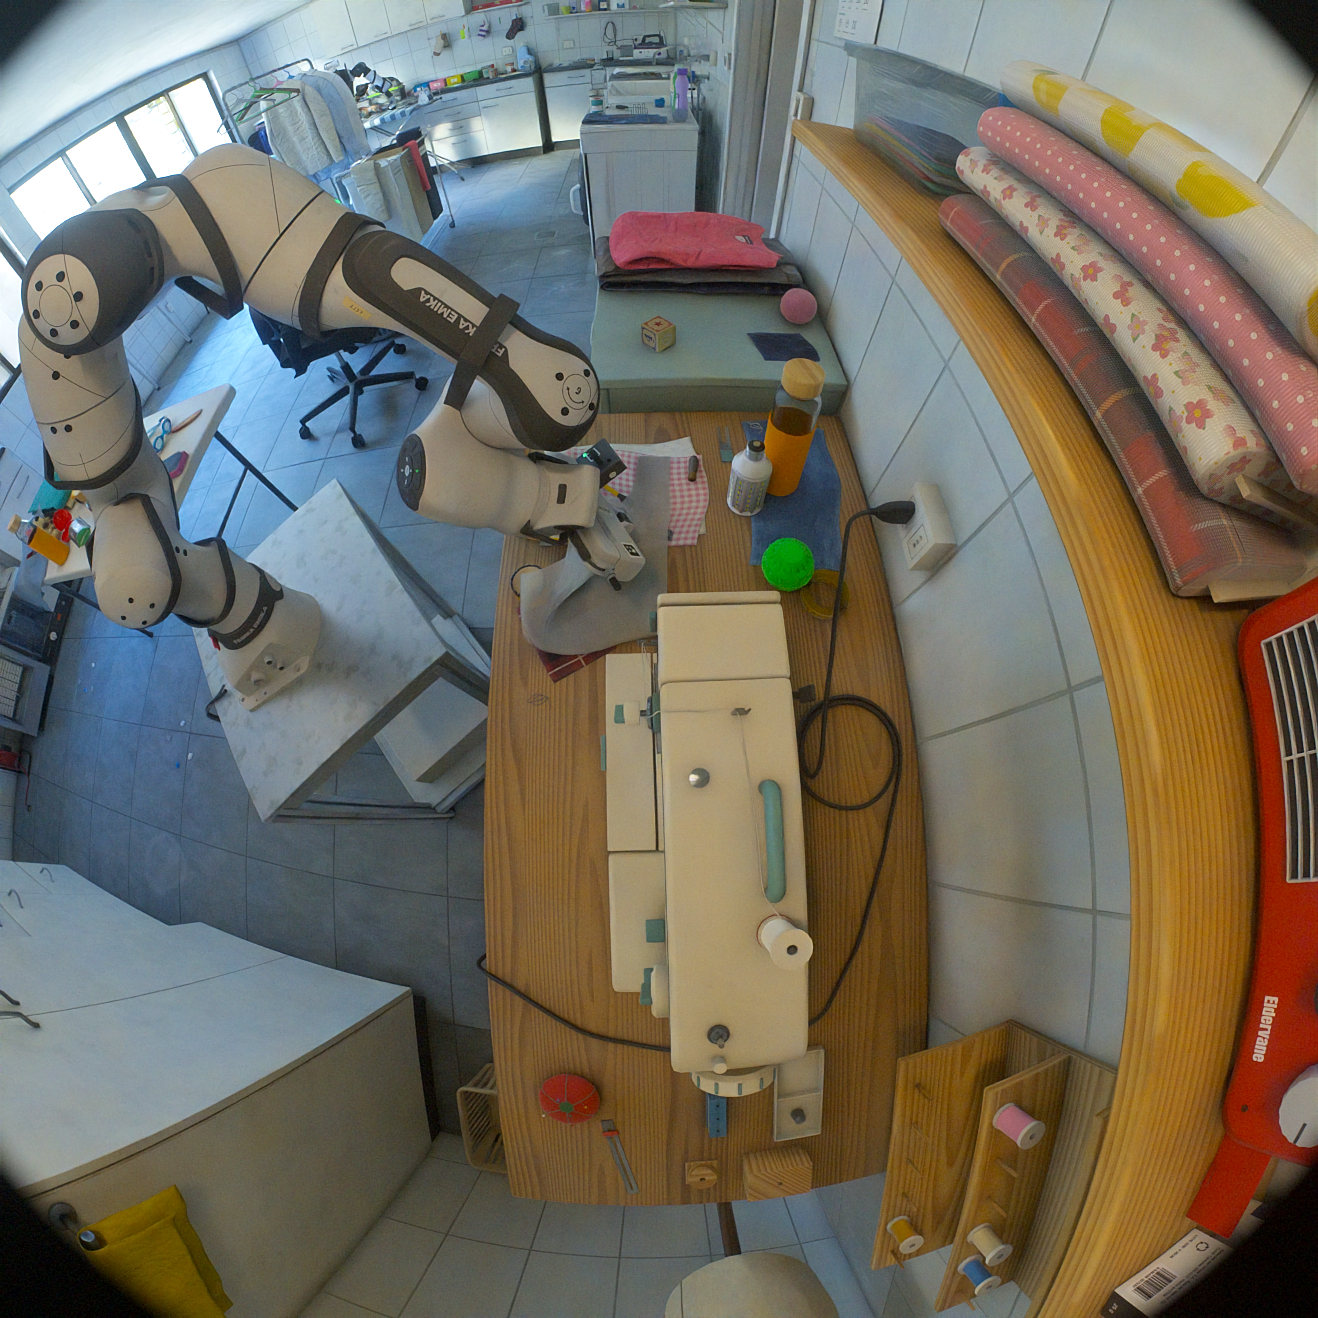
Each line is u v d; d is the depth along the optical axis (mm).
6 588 1073
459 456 401
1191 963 72
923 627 604
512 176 3014
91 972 411
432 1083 931
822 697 636
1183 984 70
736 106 1196
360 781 1293
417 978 1075
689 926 288
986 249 179
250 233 191
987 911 406
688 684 351
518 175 3015
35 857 998
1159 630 118
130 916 853
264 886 1142
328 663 643
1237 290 59
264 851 1187
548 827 576
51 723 1285
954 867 489
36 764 1189
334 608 677
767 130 1261
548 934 524
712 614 371
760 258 776
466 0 1738
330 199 225
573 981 501
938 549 526
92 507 297
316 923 1114
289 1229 239
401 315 272
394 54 2127
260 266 213
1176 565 112
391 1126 666
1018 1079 214
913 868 544
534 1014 482
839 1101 420
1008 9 138
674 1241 509
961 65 243
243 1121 320
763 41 923
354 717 613
